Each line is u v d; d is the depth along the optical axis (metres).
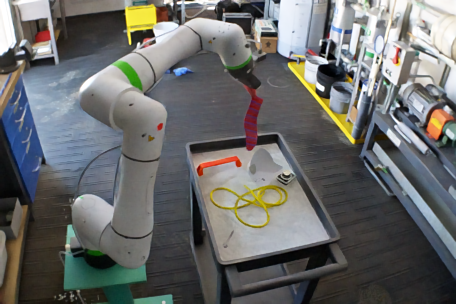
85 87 0.952
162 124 0.898
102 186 2.621
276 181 1.568
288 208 1.447
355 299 1.958
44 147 2.948
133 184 0.936
